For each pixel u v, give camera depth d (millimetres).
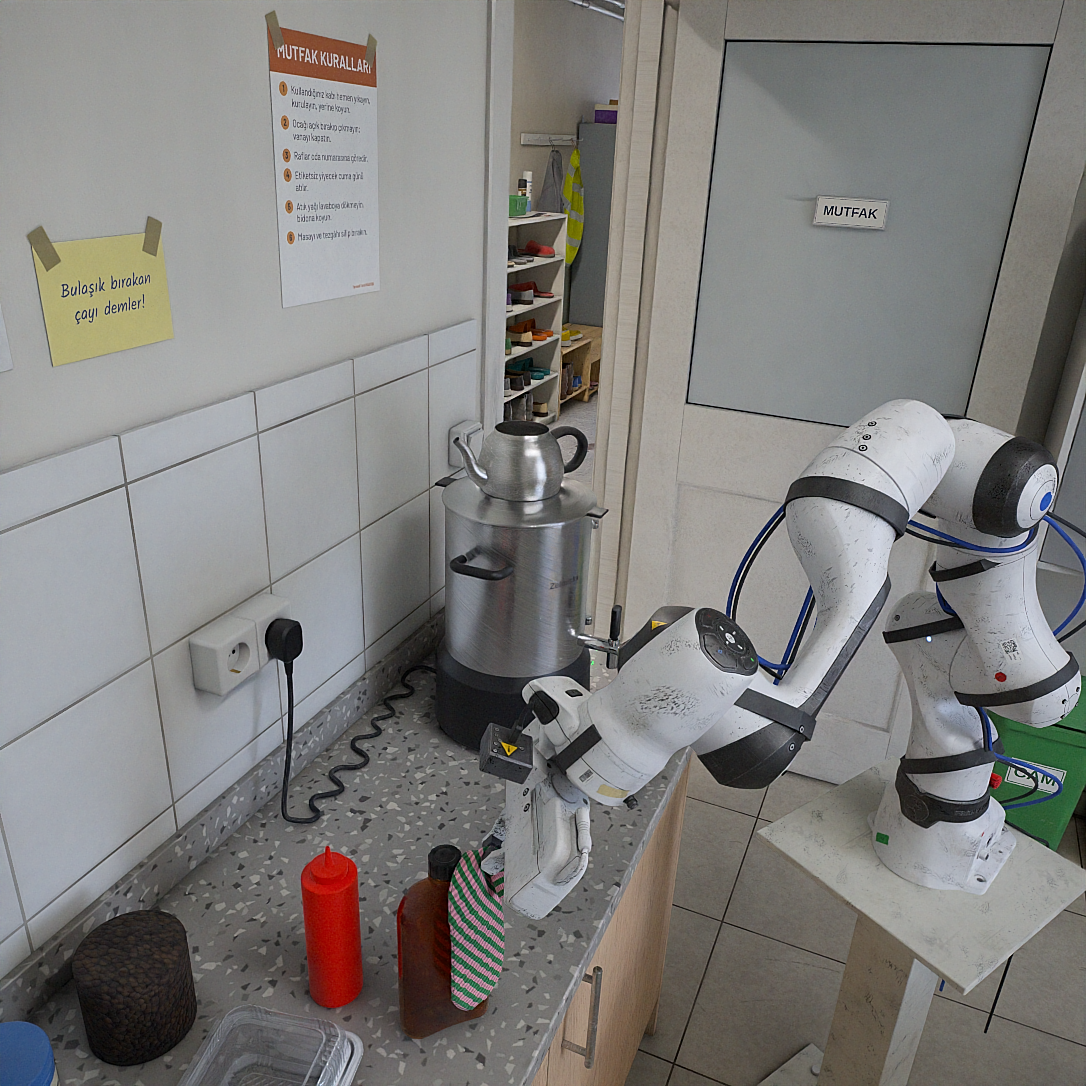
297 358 1157
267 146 1034
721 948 2203
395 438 1393
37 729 893
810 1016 2043
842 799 1460
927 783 1259
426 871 1153
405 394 1394
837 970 2161
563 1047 1196
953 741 1225
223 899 1097
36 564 854
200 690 1100
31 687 877
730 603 1067
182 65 904
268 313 1091
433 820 1238
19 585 842
